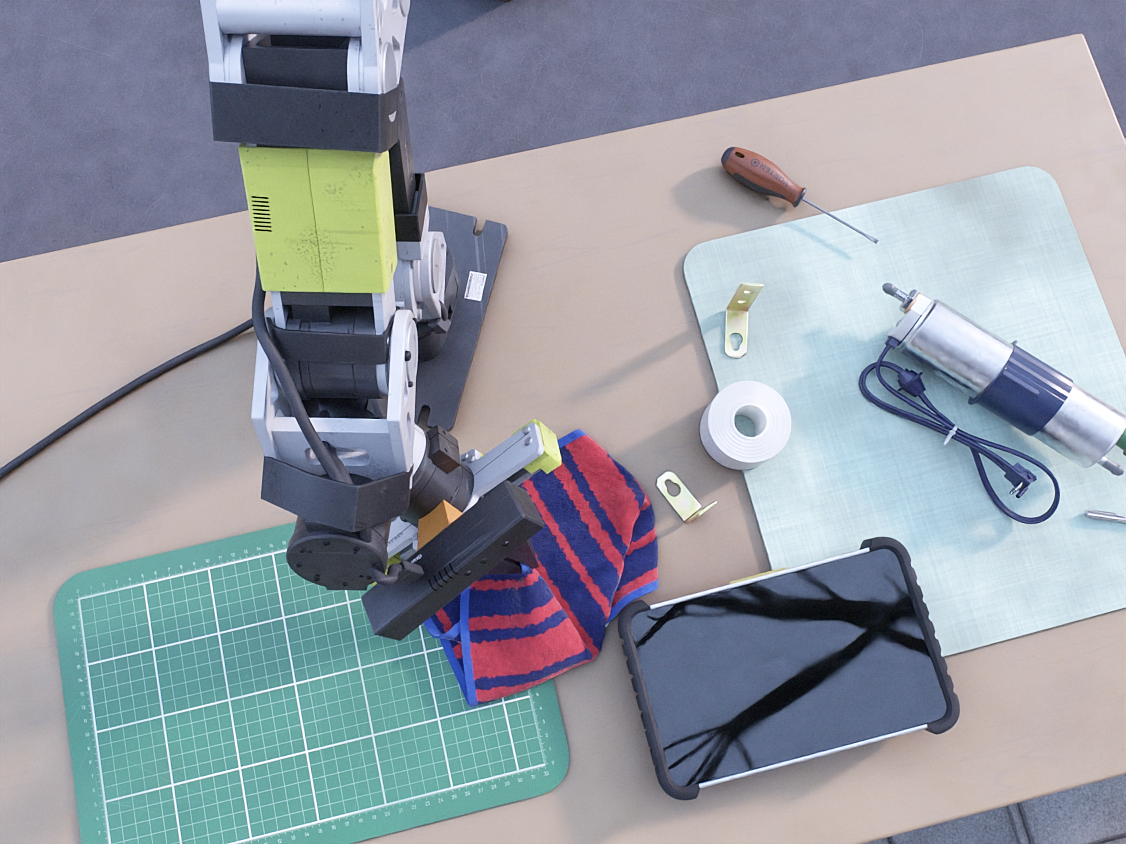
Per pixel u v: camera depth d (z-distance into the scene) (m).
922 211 0.788
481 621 0.697
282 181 0.457
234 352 0.759
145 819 0.680
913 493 0.737
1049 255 0.781
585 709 0.703
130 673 0.702
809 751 0.664
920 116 0.811
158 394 0.751
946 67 0.821
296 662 0.705
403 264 0.598
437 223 0.771
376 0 0.418
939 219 0.786
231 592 0.715
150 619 0.710
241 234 0.781
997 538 0.730
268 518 0.731
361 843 0.681
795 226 0.784
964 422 0.749
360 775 0.688
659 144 0.802
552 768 0.691
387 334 0.507
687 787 0.662
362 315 0.511
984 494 0.737
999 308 0.770
